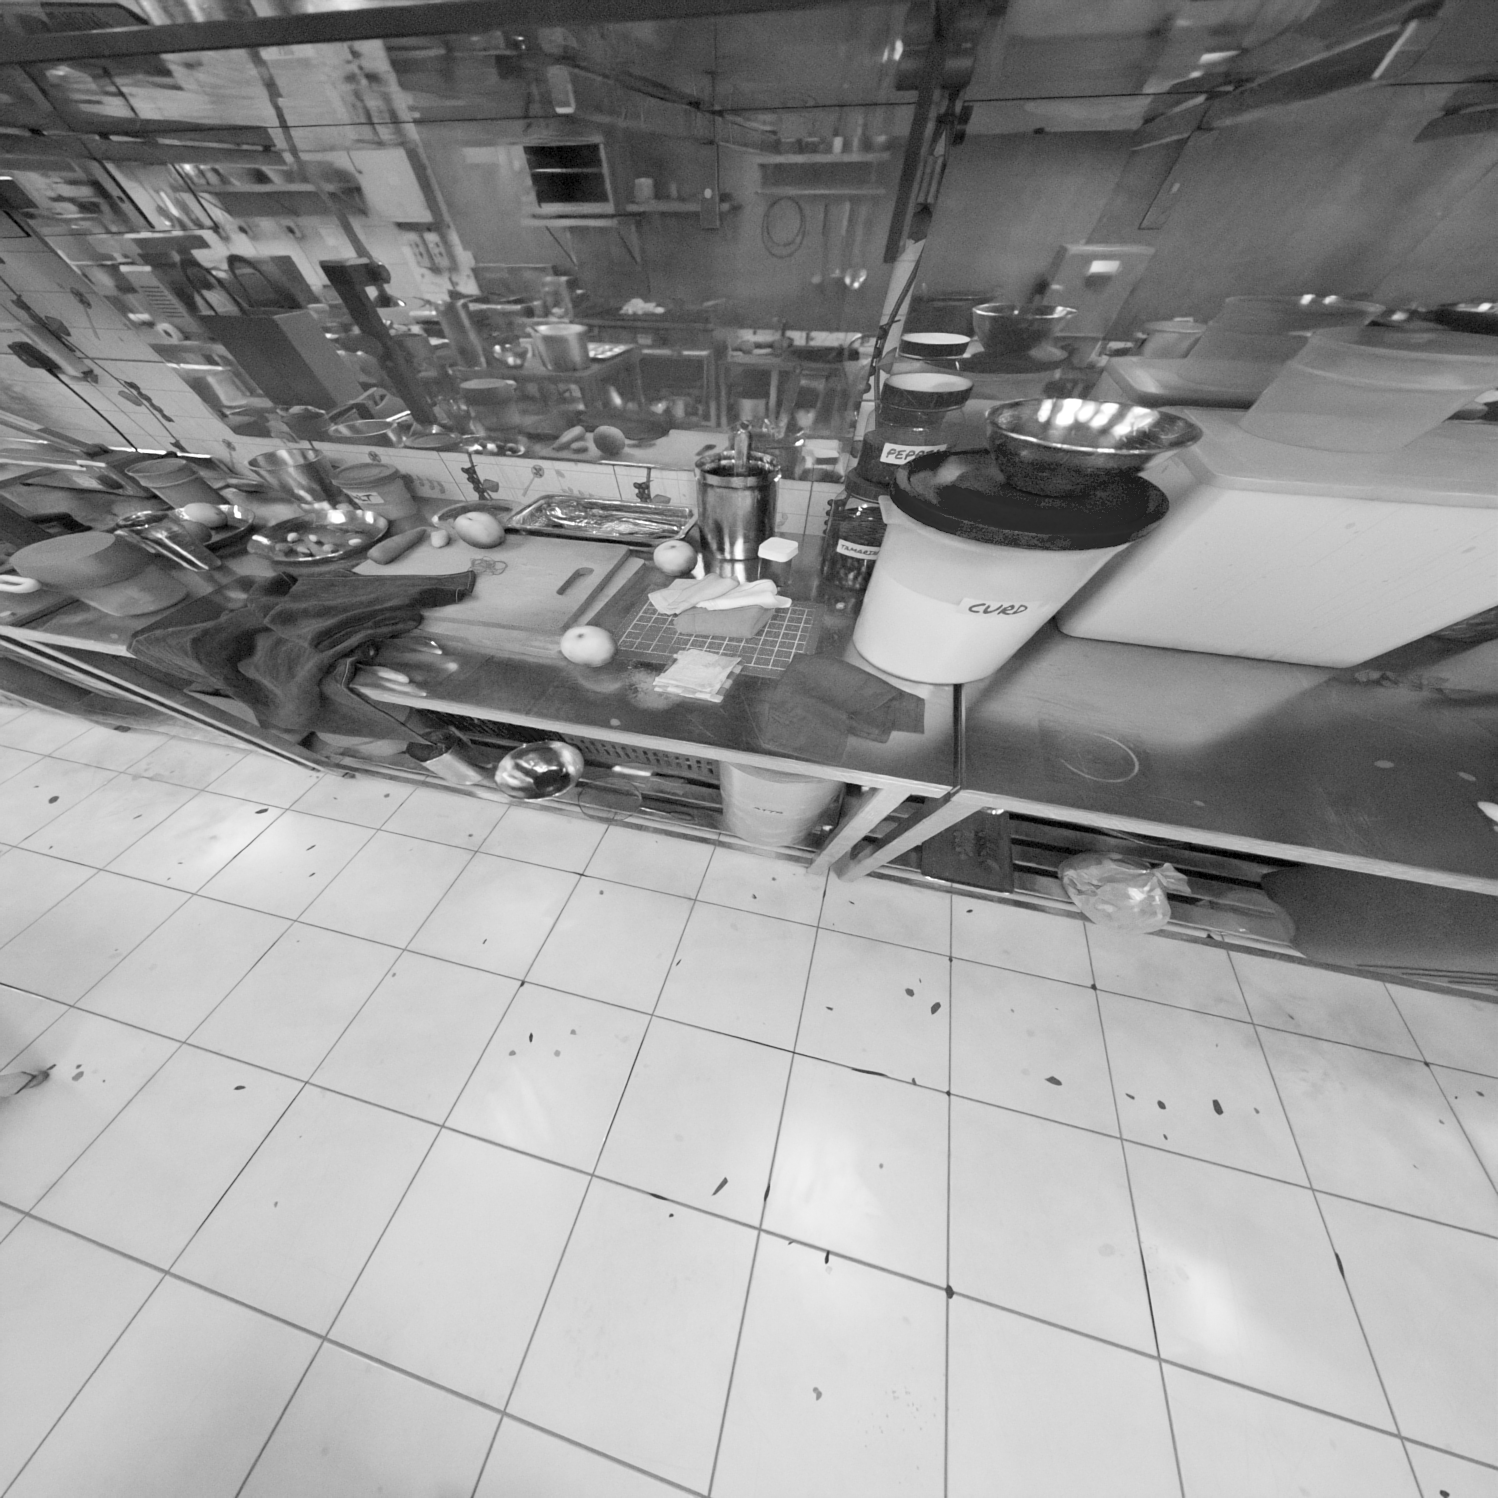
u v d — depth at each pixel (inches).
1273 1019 40.47
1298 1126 35.81
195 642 24.17
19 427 35.59
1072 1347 29.00
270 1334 29.52
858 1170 34.34
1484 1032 39.75
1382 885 34.48
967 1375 28.33
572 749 50.34
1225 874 44.16
